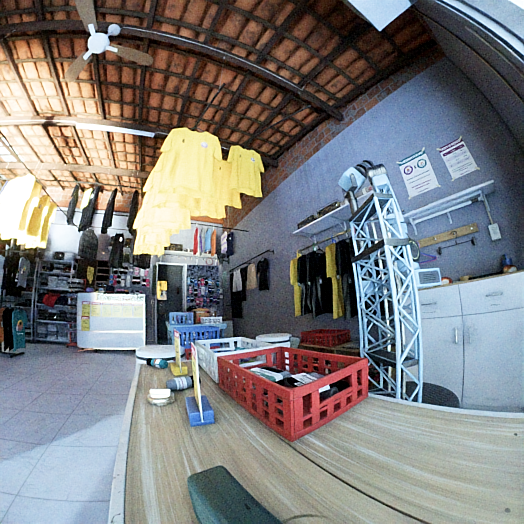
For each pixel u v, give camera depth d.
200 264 5.627
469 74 0.760
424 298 1.103
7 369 1.198
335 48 1.316
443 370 0.916
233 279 4.874
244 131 2.864
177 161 1.369
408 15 0.742
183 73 1.735
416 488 0.130
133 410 0.390
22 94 1.072
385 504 0.125
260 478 0.209
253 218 4.354
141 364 0.834
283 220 3.361
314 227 2.439
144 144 2.982
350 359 0.497
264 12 1.008
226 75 1.784
